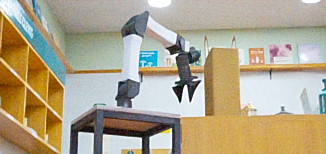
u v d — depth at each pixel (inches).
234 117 101.14
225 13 254.53
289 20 262.04
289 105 259.27
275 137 99.69
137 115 88.45
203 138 100.49
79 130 95.44
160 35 102.28
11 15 162.63
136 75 96.17
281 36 268.46
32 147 200.36
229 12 253.52
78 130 95.36
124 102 93.43
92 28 270.51
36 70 201.01
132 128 98.56
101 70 269.02
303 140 99.22
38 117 196.29
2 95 174.33
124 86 94.88
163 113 90.43
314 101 259.00
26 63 176.64
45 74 200.38
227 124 100.88
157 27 102.11
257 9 250.55
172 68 262.40
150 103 263.89
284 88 261.58
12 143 193.53
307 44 265.30
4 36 171.87
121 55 271.21
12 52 177.95
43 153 211.43
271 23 265.30
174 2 243.64
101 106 86.19
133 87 94.49
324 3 244.82
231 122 100.94
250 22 264.15
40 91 198.80
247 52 267.44
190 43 270.53
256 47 267.81
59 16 257.22
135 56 97.16
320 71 262.62
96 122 85.25
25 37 175.37
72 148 94.10
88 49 273.15
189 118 101.64
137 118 88.33
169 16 257.51
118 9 250.26
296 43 267.03
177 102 263.16
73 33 275.91
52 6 247.15
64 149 260.70
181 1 242.72
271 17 258.79
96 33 275.11
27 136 182.84
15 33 169.64
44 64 196.30
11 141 190.36
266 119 100.66
